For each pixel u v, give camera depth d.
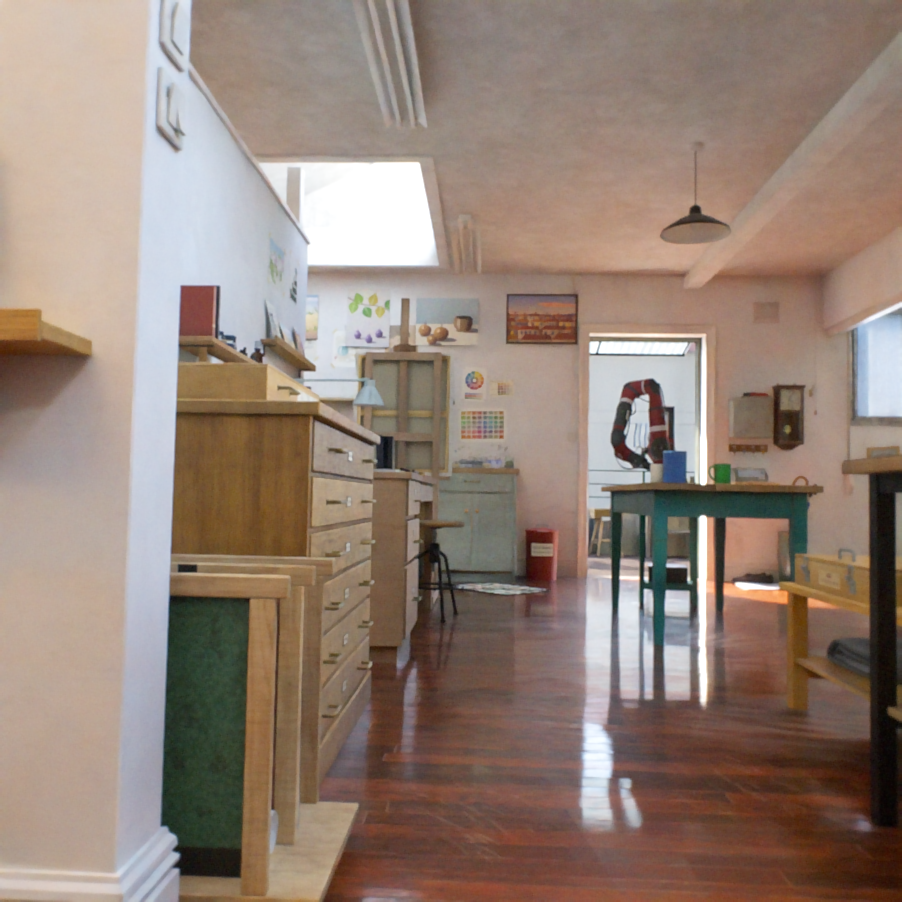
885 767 1.735
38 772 1.099
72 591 1.109
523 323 7.354
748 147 4.680
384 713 2.558
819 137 4.342
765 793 1.920
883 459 1.652
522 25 3.521
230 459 1.788
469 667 3.278
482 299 7.414
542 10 3.410
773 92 4.049
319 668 1.658
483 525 6.590
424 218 7.173
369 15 3.374
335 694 2.120
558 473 7.300
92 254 1.132
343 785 1.915
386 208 7.194
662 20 3.463
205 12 3.473
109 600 1.106
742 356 7.271
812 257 6.735
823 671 2.507
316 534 1.847
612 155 4.826
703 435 7.301
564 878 1.468
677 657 3.580
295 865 1.372
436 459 5.394
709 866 1.528
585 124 4.435
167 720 1.321
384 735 2.322
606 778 2.000
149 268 1.159
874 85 3.726
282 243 4.525
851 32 3.523
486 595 5.722
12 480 1.121
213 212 3.391
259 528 1.777
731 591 6.309
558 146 4.718
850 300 6.705
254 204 3.976
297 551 1.771
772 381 7.247
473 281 7.426
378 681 2.997
